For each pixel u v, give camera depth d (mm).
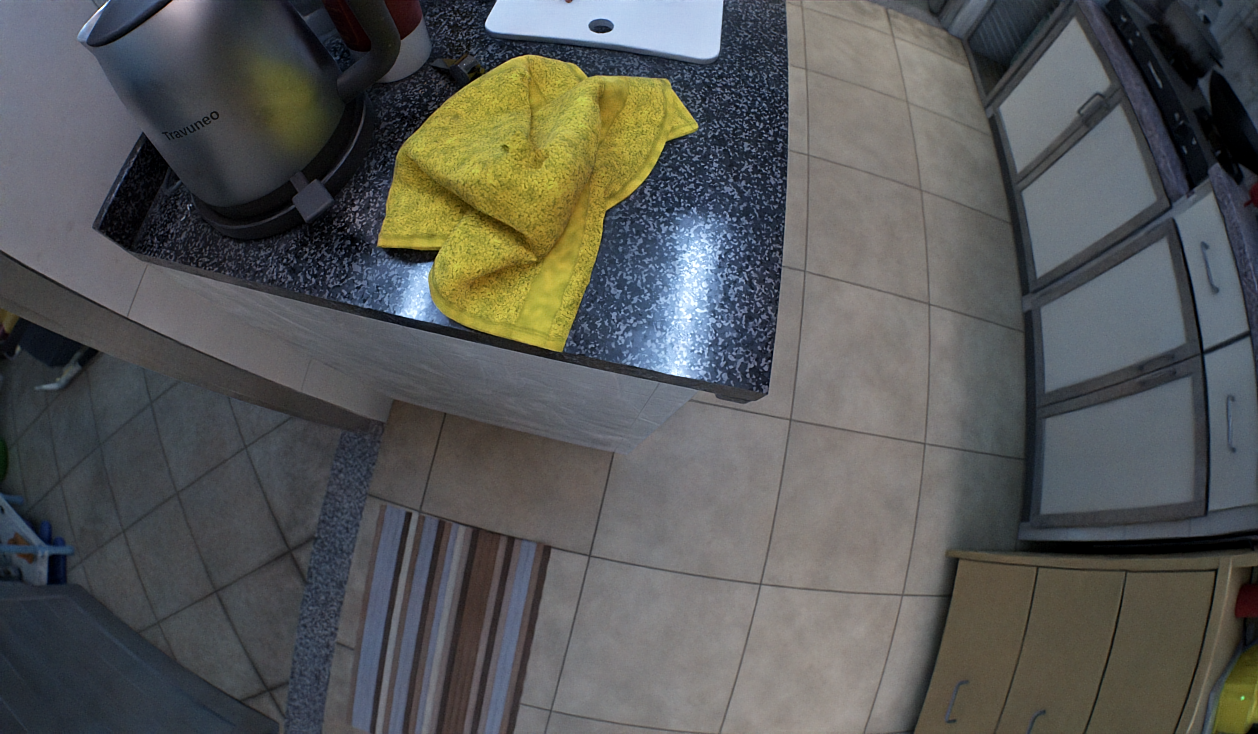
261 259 368
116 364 1207
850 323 1226
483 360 436
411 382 738
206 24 215
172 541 1046
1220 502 384
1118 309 807
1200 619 257
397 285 358
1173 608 324
